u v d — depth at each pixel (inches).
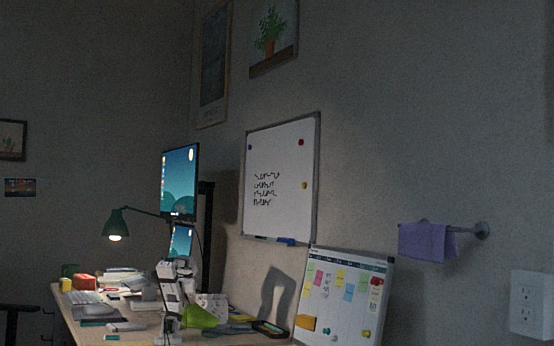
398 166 55.67
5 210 105.82
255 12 89.69
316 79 71.97
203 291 97.10
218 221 101.60
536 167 41.10
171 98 121.32
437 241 45.56
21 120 106.93
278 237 74.77
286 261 76.27
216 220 102.59
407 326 52.89
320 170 69.54
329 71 69.12
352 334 53.52
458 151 48.35
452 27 50.01
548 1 41.09
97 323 71.31
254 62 89.07
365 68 62.04
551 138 40.11
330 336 55.79
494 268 44.00
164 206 101.46
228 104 100.83
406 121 54.99
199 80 116.37
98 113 114.22
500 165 44.12
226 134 100.76
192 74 122.57
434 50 51.97
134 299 92.27
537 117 41.30
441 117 50.54
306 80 74.42
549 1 41.01
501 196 43.83
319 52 71.71
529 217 41.36
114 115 115.67
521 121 42.57
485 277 44.76
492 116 45.18
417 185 52.90
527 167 41.81
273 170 80.81
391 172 56.62
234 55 99.67
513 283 40.77
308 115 72.00
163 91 120.57
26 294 106.94
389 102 57.68
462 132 48.07
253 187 86.98
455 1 49.88
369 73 61.27
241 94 95.38
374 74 60.41
